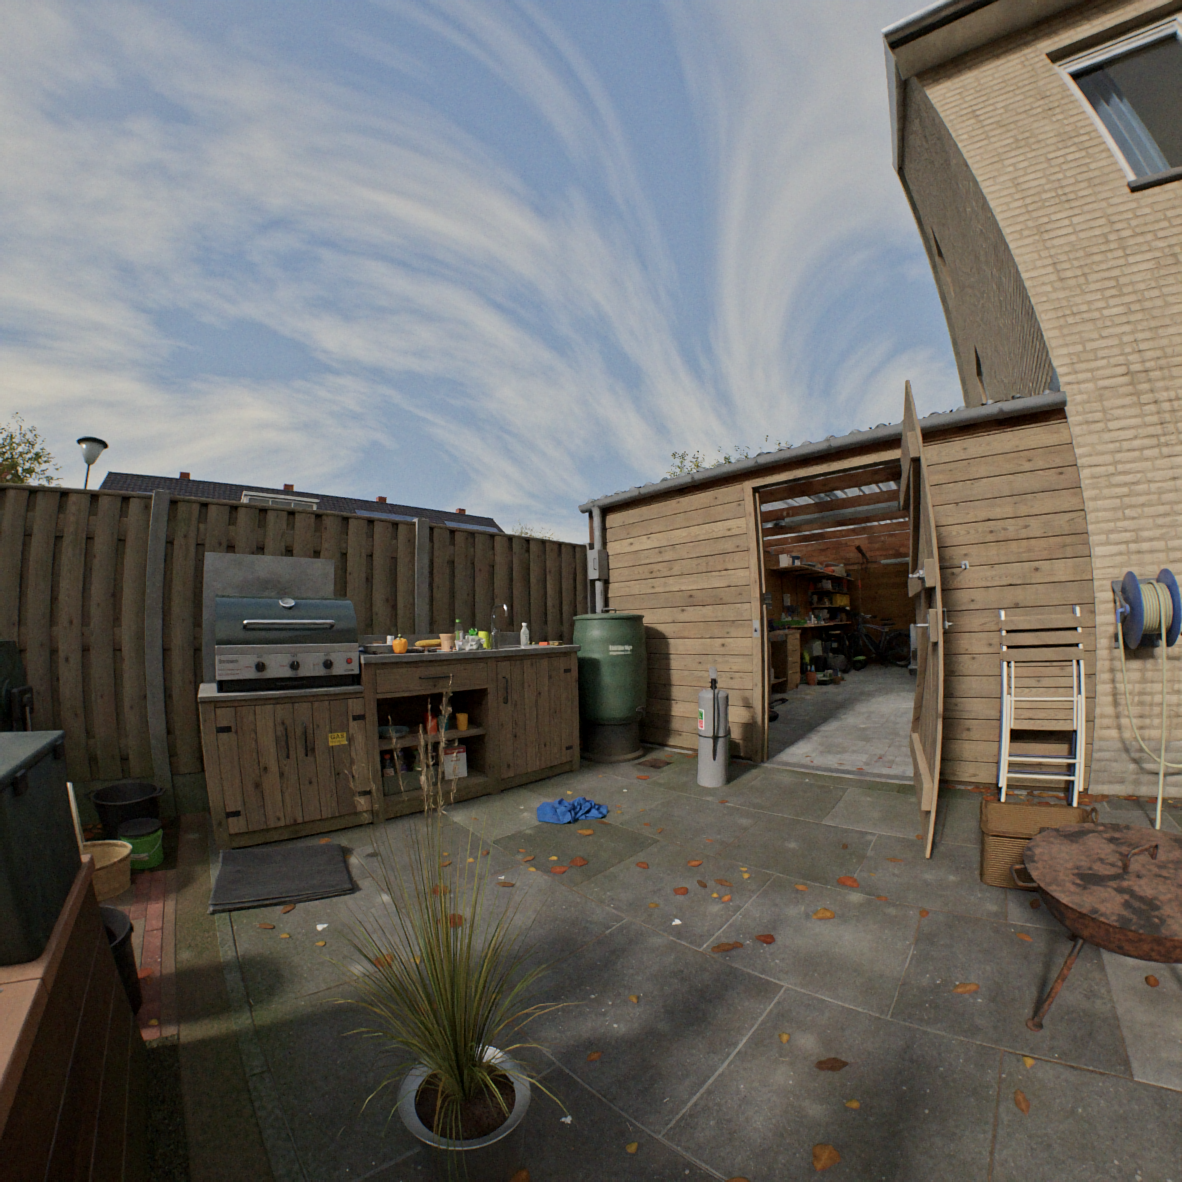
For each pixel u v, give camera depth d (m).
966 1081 0.527
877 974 0.951
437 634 3.186
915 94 2.138
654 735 3.872
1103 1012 0.520
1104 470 1.575
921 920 1.133
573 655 3.289
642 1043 0.858
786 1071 0.705
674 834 2.111
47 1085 0.231
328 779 2.066
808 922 1.273
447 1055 0.526
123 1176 0.272
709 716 2.783
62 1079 0.263
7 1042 0.204
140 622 1.937
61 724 1.598
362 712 2.228
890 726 3.753
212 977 0.911
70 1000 0.367
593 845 2.037
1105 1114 0.322
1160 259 1.134
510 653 2.883
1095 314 1.480
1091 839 0.759
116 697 1.832
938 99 1.814
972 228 2.497
